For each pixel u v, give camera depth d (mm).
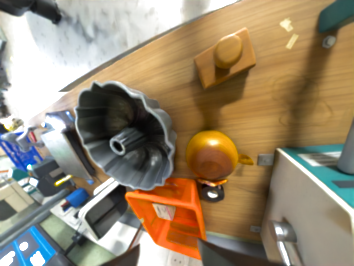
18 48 1628
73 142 406
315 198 112
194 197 232
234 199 278
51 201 754
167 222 413
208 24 156
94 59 293
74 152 399
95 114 232
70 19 265
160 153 282
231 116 200
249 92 175
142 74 223
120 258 61
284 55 141
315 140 167
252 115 187
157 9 199
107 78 256
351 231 73
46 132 442
